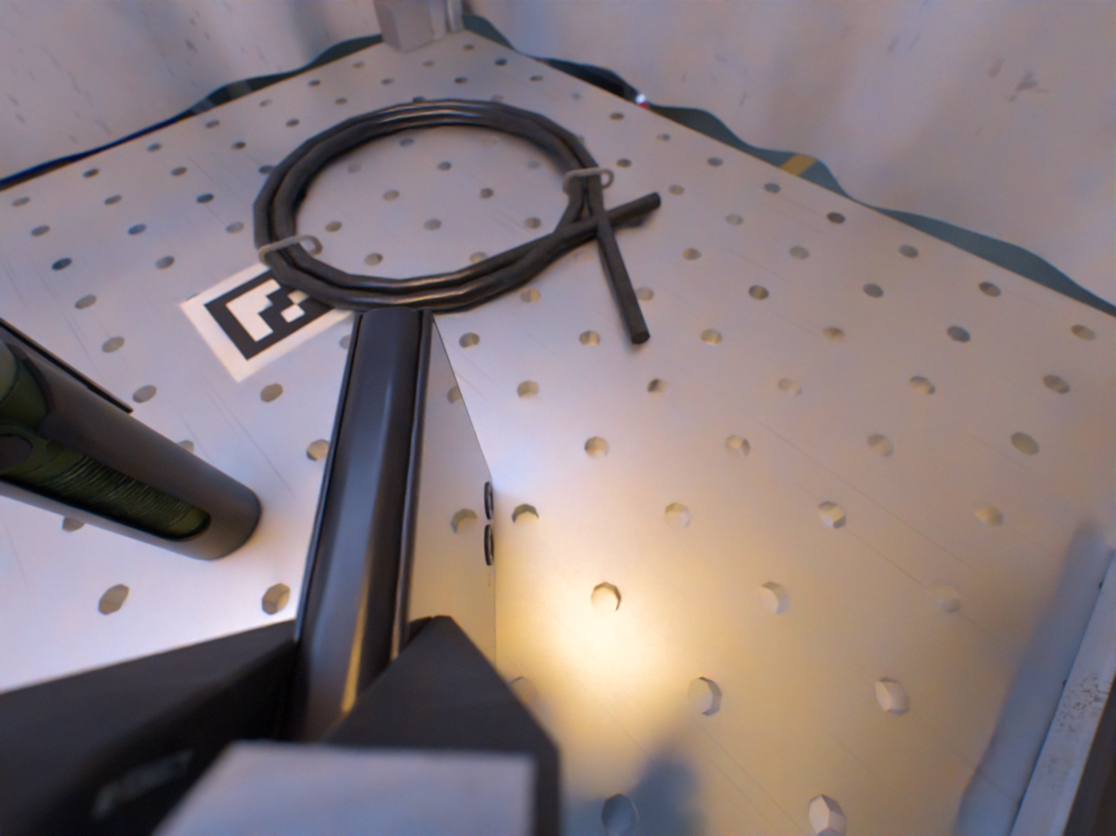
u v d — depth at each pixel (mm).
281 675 73
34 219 335
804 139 351
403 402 100
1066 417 234
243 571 202
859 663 179
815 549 202
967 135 274
